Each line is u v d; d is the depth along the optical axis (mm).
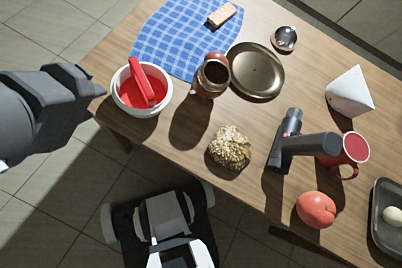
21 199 1052
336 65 705
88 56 502
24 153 169
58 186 1107
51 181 1106
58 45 1356
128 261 937
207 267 466
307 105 618
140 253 958
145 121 484
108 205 1005
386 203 572
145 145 468
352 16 1889
